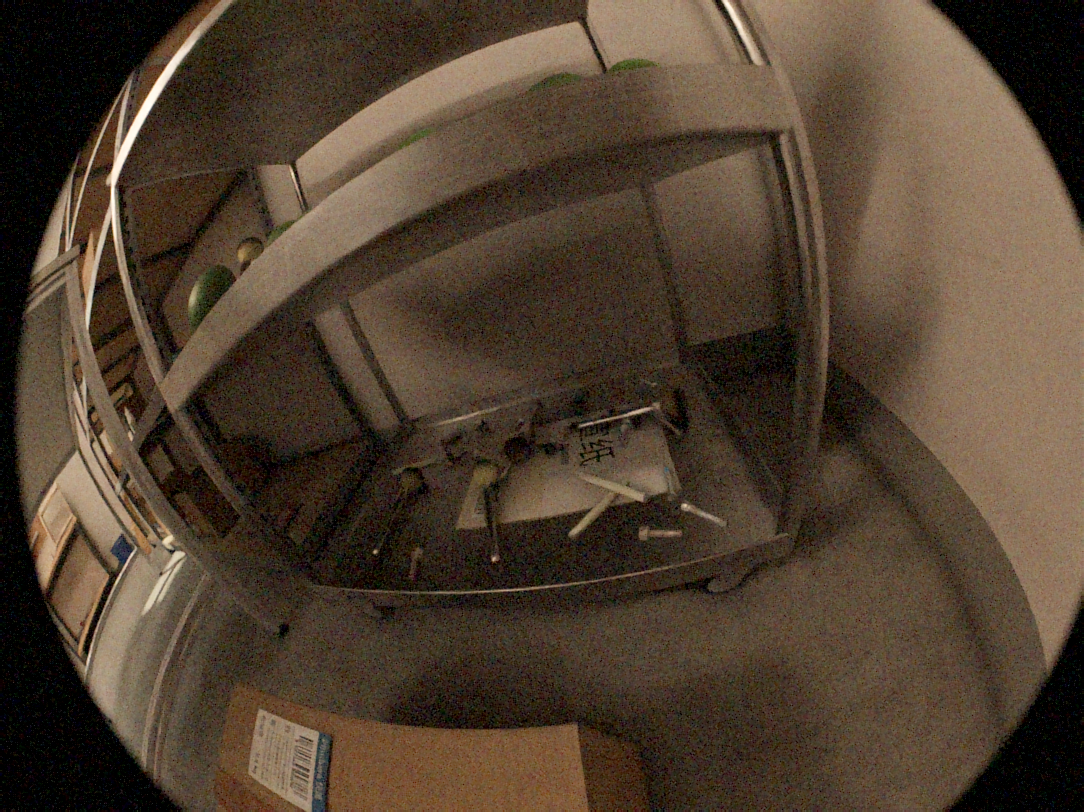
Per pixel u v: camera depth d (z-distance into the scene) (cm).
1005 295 10.5
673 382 59.7
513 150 12.6
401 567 41.1
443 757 11.9
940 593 20.6
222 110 14.0
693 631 34.9
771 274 63.1
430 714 32.2
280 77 16.8
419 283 67.8
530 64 42.5
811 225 13.2
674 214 58.7
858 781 9.5
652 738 25.1
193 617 26.7
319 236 14.3
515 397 70.7
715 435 44.9
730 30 8.3
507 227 61.6
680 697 28.4
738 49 9.1
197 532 78.1
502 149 12.6
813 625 28.7
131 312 14.7
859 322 40.2
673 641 34.7
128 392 87.2
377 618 47.3
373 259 19.9
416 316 71.8
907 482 33.5
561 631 40.4
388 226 14.4
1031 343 8.1
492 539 39.3
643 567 32.2
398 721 31.2
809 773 14.1
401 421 72.8
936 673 13.4
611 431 52.4
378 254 18.8
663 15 33.3
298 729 12.3
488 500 44.1
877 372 38.4
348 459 82.3
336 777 9.6
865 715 16.0
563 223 61.0
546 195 24.5
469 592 32.0
